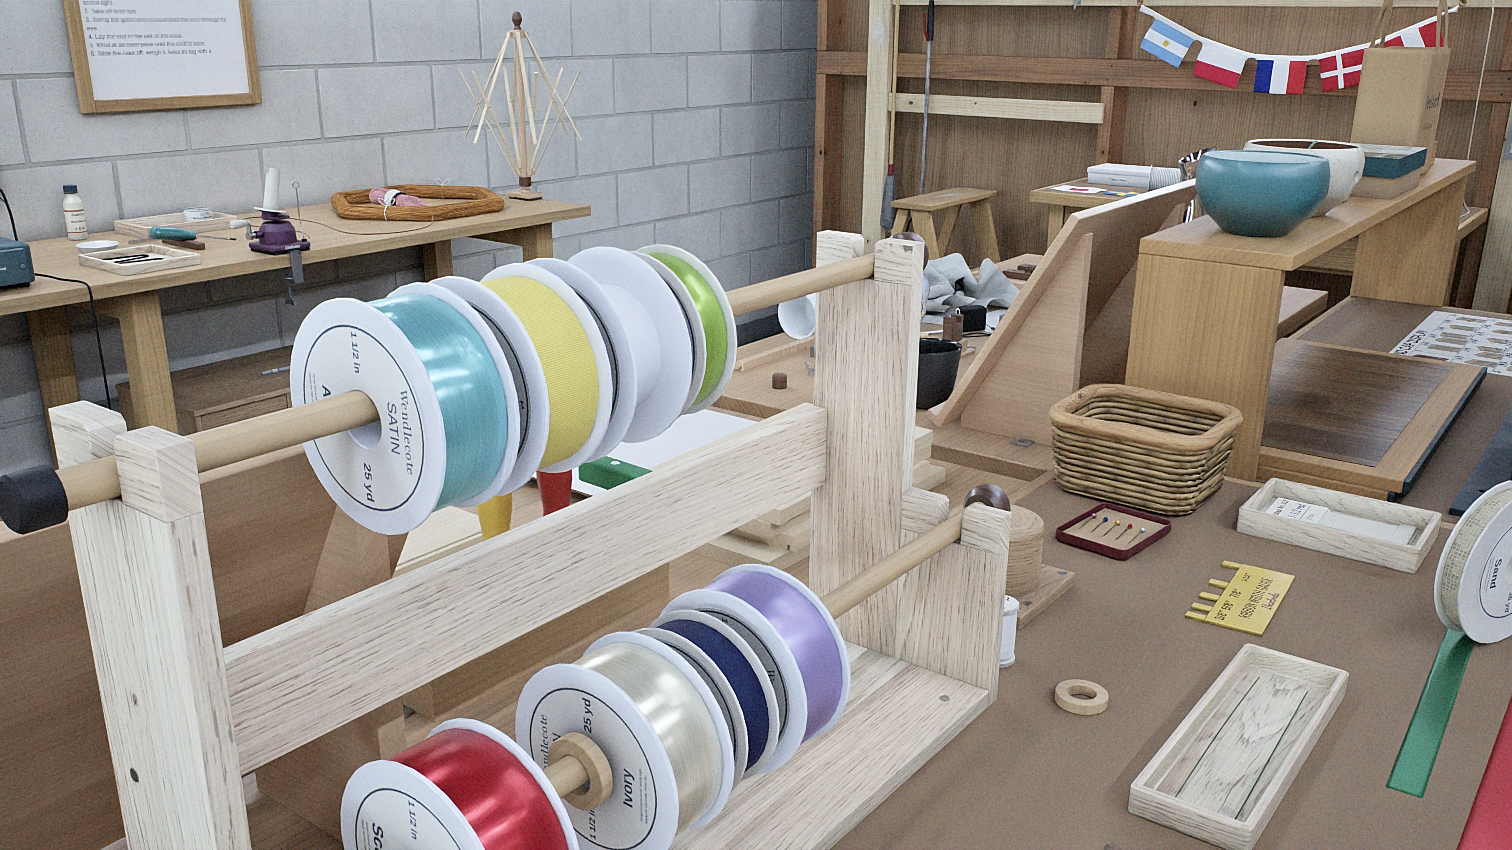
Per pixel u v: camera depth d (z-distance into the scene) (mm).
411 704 977
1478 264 3727
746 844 738
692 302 673
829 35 4883
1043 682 949
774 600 691
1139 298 1490
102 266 2694
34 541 568
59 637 626
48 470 455
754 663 658
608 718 602
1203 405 1334
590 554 750
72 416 485
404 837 538
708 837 744
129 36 3103
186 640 473
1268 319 1406
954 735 874
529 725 642
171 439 460
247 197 3452
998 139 4689
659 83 4680
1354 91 3809
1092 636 1020
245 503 662
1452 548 976
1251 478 1463
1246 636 1022
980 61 4511
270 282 3560
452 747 546
